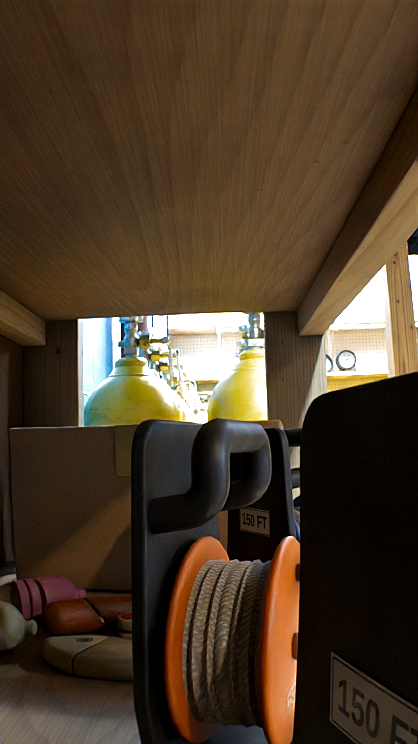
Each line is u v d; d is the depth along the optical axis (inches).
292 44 11.07
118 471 25.28
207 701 9.22
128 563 24.84
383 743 4.20
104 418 53.95
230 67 11.93
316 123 14.45
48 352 36.61
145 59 11.48
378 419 4.69
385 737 4.18
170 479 10.44
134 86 12.51
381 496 4.61
